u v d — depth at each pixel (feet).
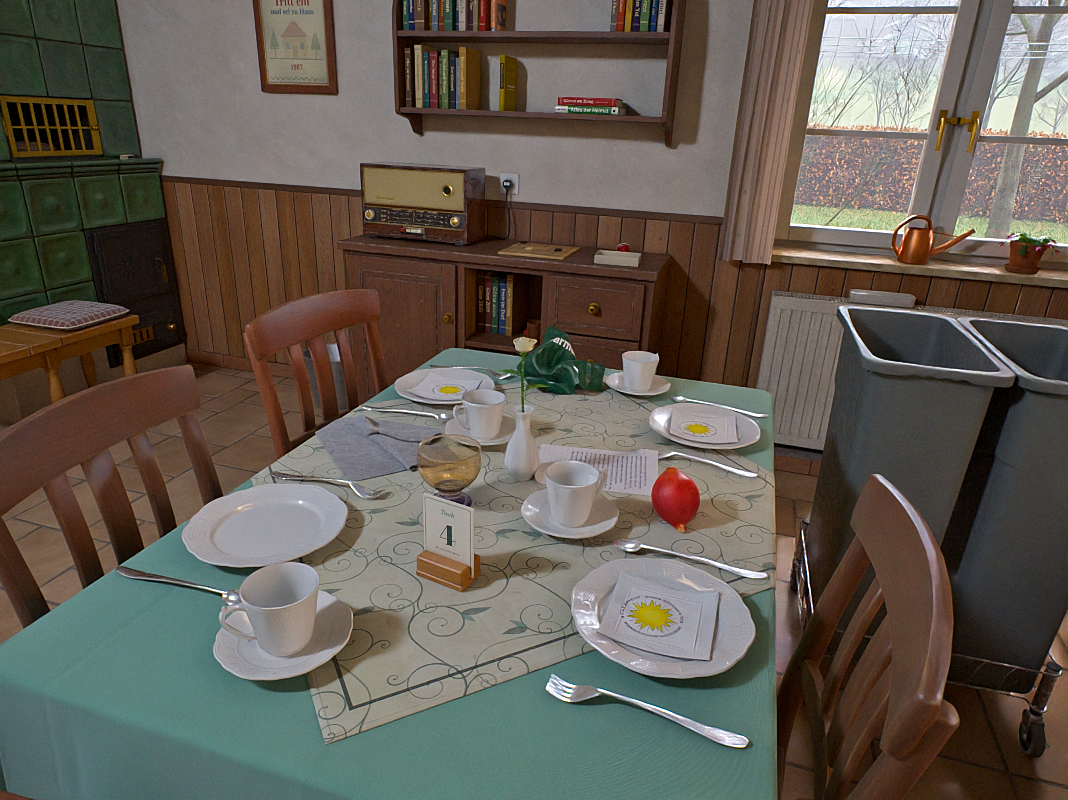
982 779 4.942
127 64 10.728
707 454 4.077
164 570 2.856
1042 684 5.026
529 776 2.023
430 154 9.759
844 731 2.512
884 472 4.828
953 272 8.188
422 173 8.925
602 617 2.654
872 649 2.463
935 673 1.797
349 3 9.368
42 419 3.004
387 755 2.070
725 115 8.459
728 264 9.038
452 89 8.884
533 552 3.074
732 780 2.038
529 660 2.455
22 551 6.997
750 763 2.095
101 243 10.300
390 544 3.088
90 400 3.247
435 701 2.265
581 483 3.344
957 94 8.195
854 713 2.470
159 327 11.583
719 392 5.066
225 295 11.676
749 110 8.079
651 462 3.940
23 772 2.415
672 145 8.759
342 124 10.001
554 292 8.487
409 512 3.345
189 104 10.643
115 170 10.414
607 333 8.465
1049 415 4.399
